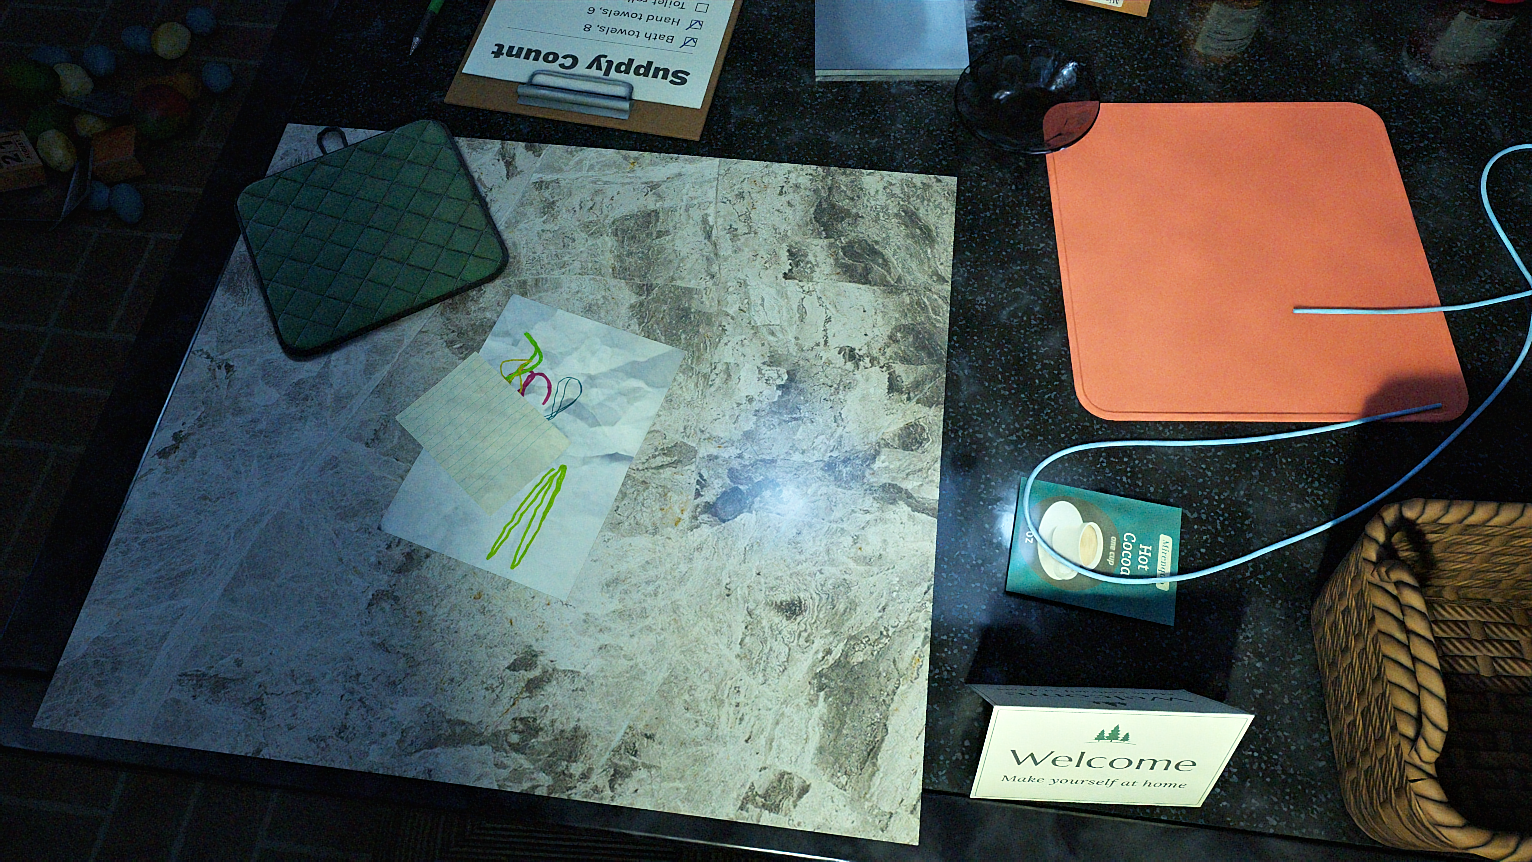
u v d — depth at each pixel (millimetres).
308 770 671
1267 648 687
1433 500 605
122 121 2166
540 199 866
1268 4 941
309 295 817
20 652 711
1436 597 687
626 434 767
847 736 668
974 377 782
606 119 901
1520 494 728
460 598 716
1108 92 901
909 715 672
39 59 2178
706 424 769
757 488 745
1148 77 907
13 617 722
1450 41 915
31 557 1743
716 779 658
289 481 759
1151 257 823
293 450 770
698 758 664
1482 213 834
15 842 1544
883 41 927
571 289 825
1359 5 937
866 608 704
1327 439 751
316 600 718
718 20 947
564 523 737
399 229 842
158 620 715
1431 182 849
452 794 661
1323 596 668
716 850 656
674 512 739
